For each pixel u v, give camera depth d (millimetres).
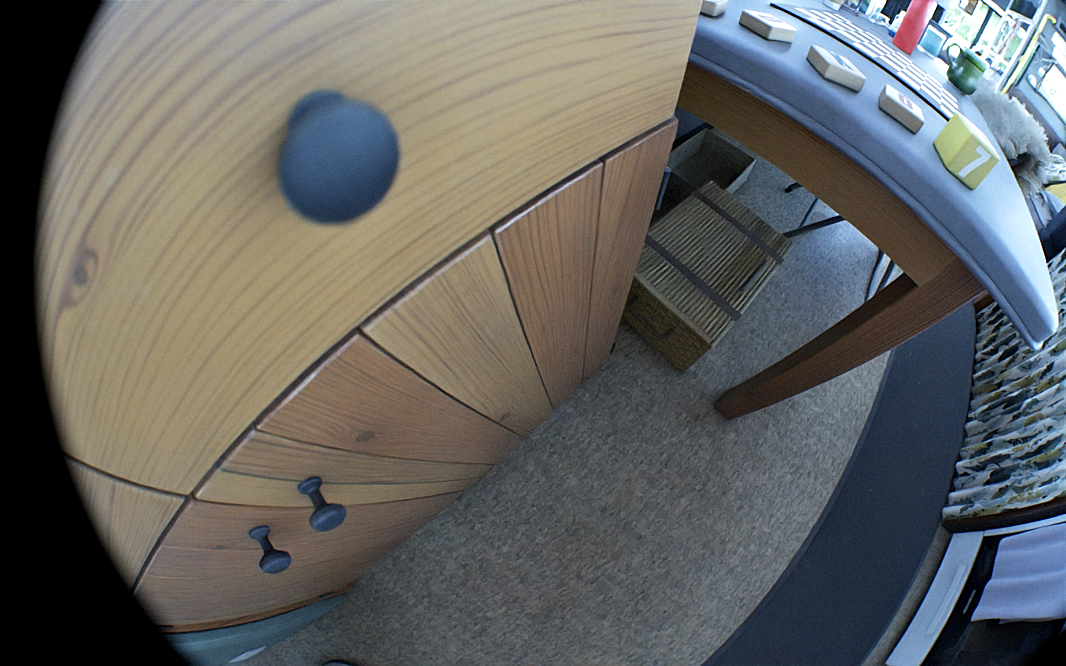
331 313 114
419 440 258
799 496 677
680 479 699
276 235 77
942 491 638
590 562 580
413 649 377
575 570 566
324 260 99
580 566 572
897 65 321
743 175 1154
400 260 132
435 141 110
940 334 971
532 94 130
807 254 1101
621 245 332
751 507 664
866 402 821
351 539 268
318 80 62
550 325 327
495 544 578
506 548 576
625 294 476
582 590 540
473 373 261
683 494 679
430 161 114
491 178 146
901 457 718
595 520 635
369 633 368
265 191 66
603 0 117
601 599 531
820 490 684
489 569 542
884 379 861
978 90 490
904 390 840
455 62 93
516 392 388
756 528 635
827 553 581
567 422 750
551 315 312
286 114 60
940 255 229
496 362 283
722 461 726
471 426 343
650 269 737
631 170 243
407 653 364
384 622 402
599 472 695
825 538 605
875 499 654
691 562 590
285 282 88
